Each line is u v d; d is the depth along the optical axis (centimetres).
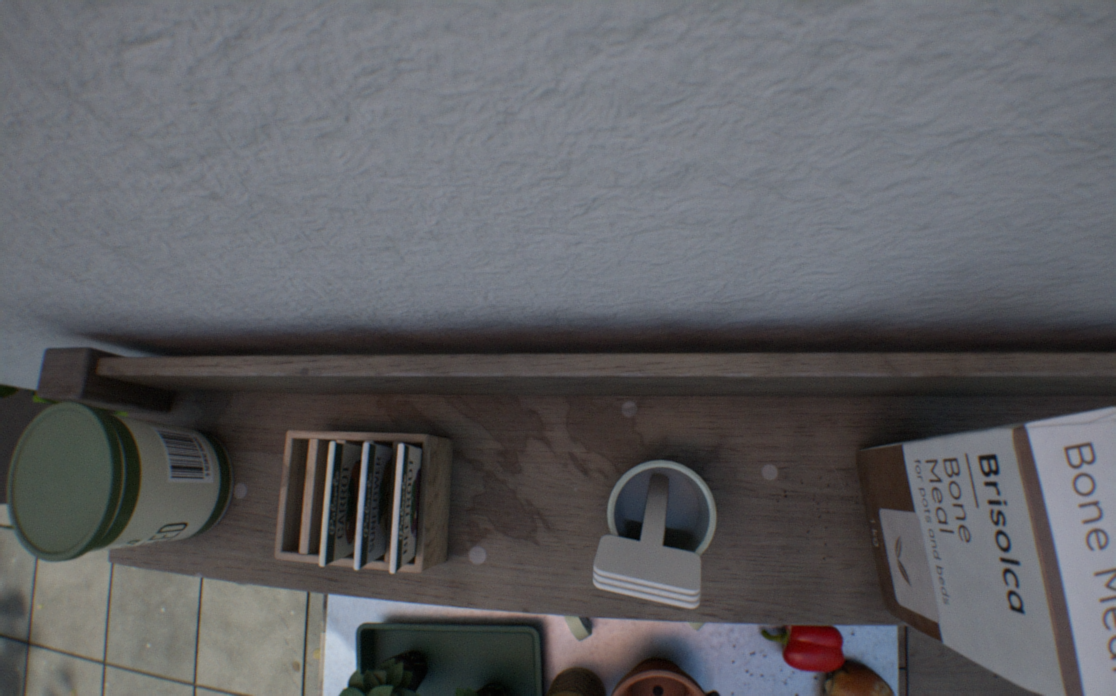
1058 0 10.0
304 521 38.4
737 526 39.0
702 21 11.7
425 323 37.3
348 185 19.2
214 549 44.2
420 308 33.9
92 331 41.3
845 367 32.1
